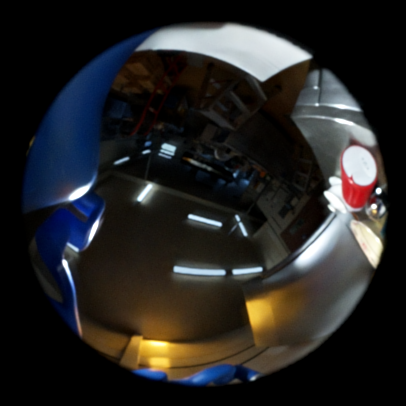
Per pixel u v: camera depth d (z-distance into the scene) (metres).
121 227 1.873
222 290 1.719
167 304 1.127
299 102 0.081
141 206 2.700
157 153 8.153
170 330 0.720
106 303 0.577
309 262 0.392
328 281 0.182
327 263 0.257
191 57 0.305
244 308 1.407
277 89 0.398
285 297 0.407
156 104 1.734
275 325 0.286
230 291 1.741
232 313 1.272
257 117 1.027
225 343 0.462
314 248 0.400
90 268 0.821
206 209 4.133
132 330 0.443
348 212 0.137
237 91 0.842
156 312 0.923
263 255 2.828
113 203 2.212
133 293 1.011
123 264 1.317
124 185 3.000
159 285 1.366
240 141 1.250
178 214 3.184
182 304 1.226
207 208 4.227
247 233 3.982
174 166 6.868
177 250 2.172
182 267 1.879
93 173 0.059
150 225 2.365
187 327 0.858
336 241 0.251
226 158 1.668
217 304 1.407
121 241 1.637
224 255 2.604
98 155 0.061
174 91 1.342
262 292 0.615
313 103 0.050
